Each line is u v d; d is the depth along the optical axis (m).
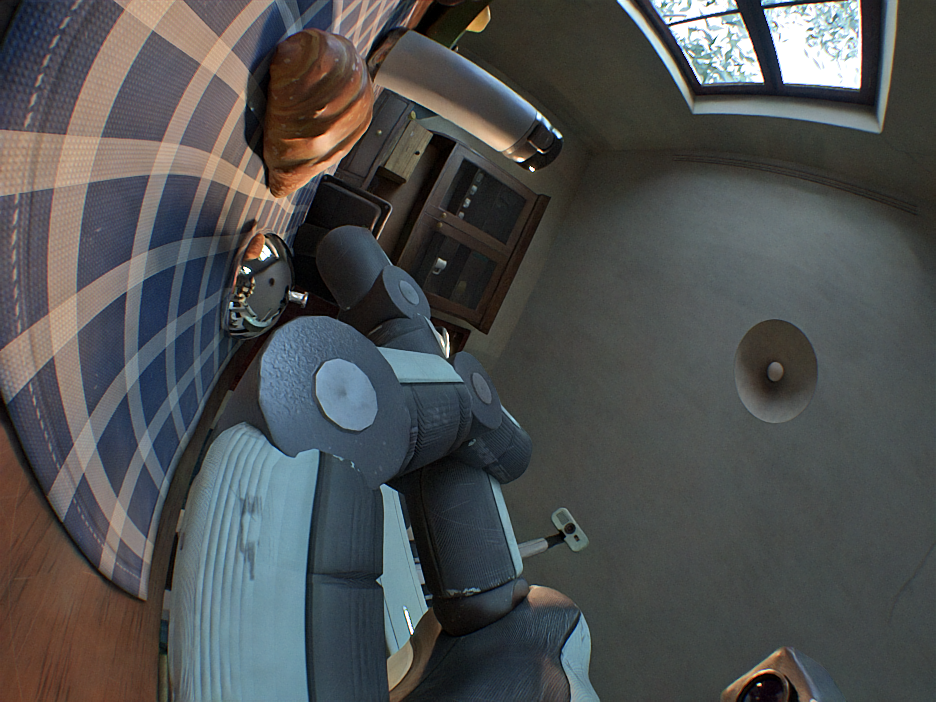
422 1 0.140
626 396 1.460
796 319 0.636
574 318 1.930
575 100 1.398
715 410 0.985
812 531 0.321
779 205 0.660
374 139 1.075
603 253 1.801
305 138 0.090
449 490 0.067
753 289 0.867
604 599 1.093
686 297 1.230
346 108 0.090
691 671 0.413
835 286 0.411
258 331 0.174
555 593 0.056
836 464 0.324
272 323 0.183
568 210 2.175
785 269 0.685
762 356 0.542
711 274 1.097
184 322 0.089
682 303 1.249
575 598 1.242
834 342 0.429
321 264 0.083
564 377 1.893
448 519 0.063
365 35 0.111
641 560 1.039
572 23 0.675
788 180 0.561
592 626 1.049
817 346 0.520
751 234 0.857
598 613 1.071
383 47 0.149
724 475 0.846
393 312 0.083
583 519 1.445
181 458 0.099
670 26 0.413
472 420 0.060
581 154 1.970
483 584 0.054
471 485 0.068
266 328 0.180
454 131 1.534
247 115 0.064
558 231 2.228
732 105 0.587
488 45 1.112
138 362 0.053
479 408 0.063
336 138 0.106
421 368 0.050
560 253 2.175
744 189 0.854
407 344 0.082
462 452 0.068
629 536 1.162
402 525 0.415
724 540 0.711
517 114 0.232
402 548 0.377
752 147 0.692
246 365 1.741
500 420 0.069
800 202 0.527
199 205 0.068
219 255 0.111
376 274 0.084
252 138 0.082
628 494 1.268
